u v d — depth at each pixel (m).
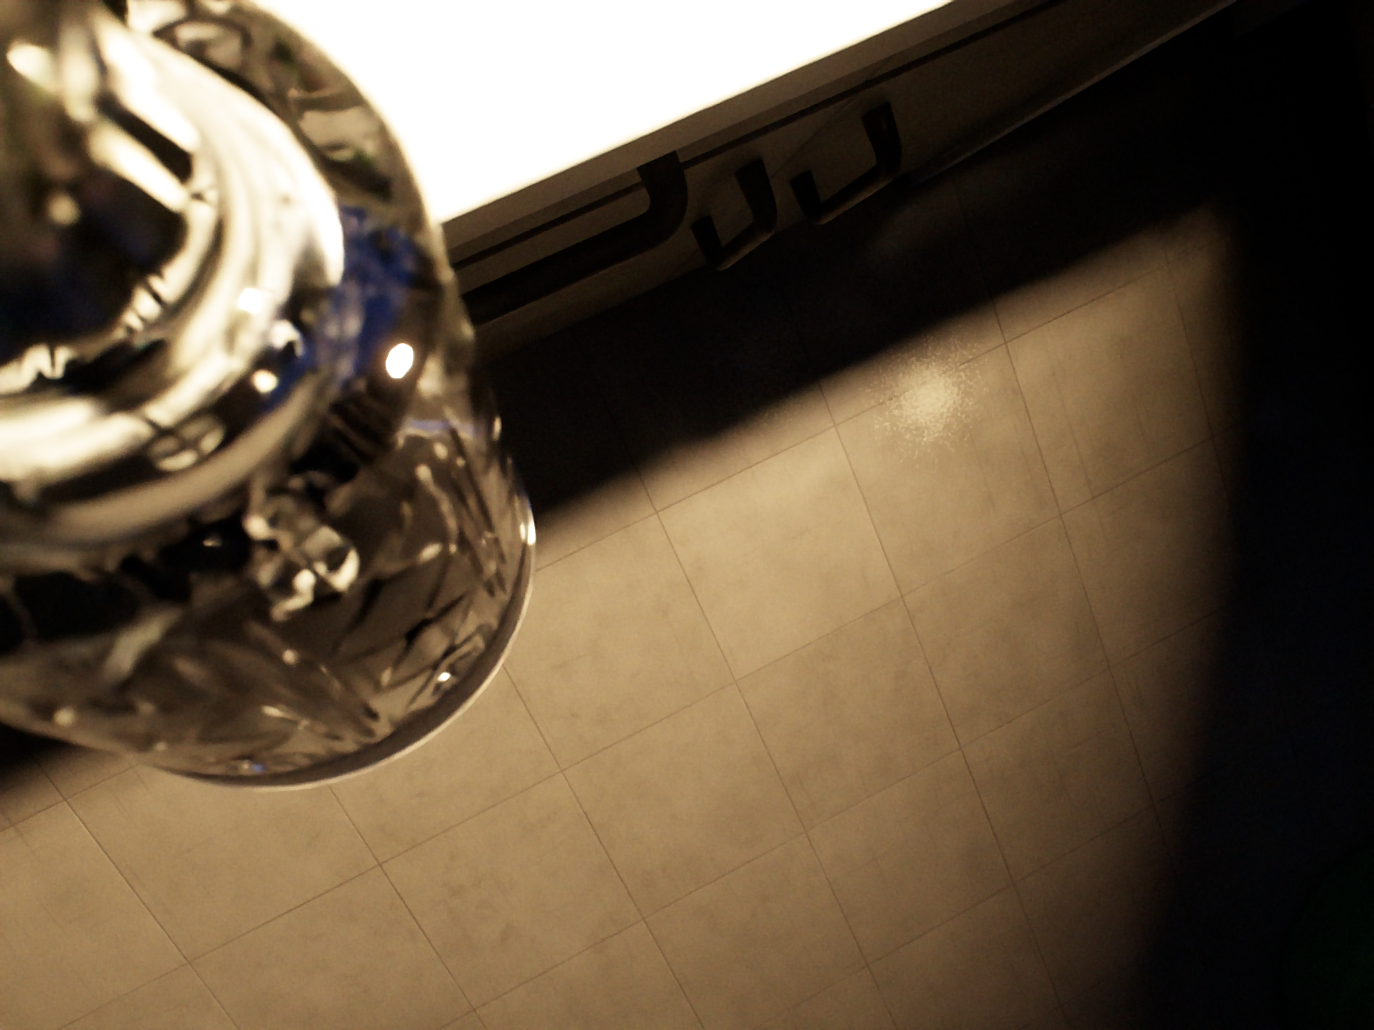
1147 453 1.247
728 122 0.196
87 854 1.050
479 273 0.384
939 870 1.321
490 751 1.131
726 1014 1.293
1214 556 1.309
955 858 1.323
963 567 1.222
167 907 1.084
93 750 1.027
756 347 1.095
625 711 1.159
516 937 1.194
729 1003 1.290
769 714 1.205
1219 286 1.216
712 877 1.240
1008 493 1.213
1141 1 0.493
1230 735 1.387
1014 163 1.117
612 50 0.167
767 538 1.151
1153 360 1.218
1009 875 1.351
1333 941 1.433
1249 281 1.225
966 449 1.186
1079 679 1.303
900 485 1.176
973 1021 1.396
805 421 1.129
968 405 1.173
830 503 1.160
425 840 1.137
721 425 1.106
